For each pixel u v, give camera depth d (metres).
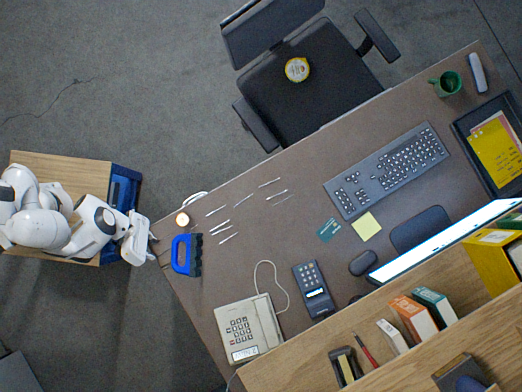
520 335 1.341
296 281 2.426
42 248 2.003
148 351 3.161
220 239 2.431
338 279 2.426
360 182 2.423
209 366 3.159
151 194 3.188
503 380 1.343
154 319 3.167
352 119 2.447
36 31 3.216
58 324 3.166
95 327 3.165
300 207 2.435
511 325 1.347
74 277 3.174
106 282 3.173
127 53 3.212
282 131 2.738
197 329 2.420
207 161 3.193
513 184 2.434
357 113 2.448
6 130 3.199
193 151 3.195
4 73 3.209
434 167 2.441
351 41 3.213
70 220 2.517
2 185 1.829
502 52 3.212
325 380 1.740
